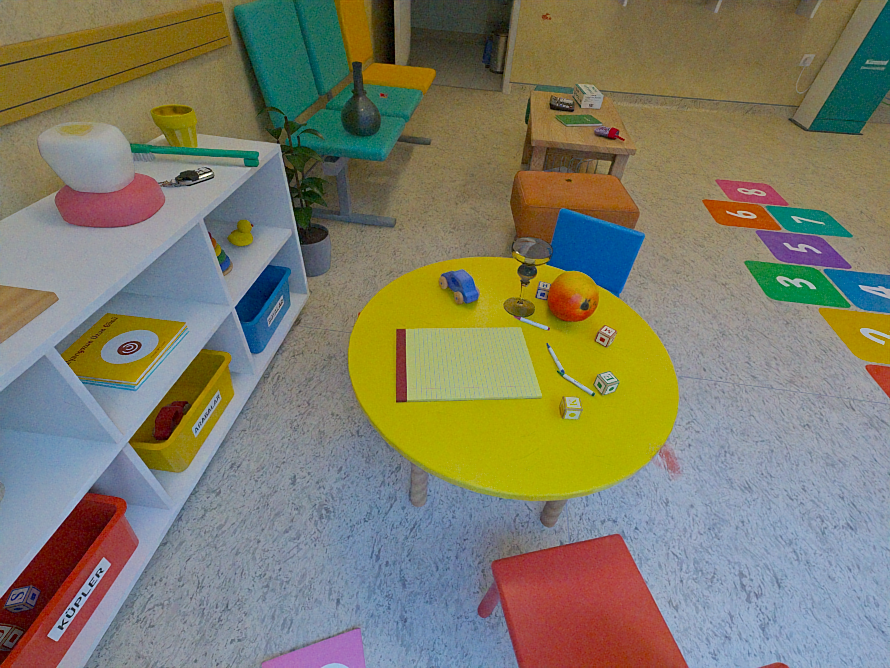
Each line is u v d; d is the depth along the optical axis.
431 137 3.292
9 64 0.927
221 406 1.256
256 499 1.176
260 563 1.063
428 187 2.658
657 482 1.286
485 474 0.762
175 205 1.022
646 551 1.139
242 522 1.131
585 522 1.184
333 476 1.236
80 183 0.897
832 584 1.114
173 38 1.350
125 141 0.925
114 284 0.801
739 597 1.076
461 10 5.901
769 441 1.420
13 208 0.982
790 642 1.016
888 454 1.415
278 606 1.000
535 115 2.408
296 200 2.361
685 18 3.759
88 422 0.831
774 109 4.117
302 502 1.177
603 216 1.824
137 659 0.922
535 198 1.834
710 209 2.653
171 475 1.131
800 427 1.471
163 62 1.321
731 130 3.814
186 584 1.023
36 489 0.803
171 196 1.052
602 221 1.396
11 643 0.857
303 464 1.258
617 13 3.788
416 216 2.382
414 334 1.002
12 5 0.941
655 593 1.068
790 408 1.529
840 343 1.801
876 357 1.750
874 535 1.216
